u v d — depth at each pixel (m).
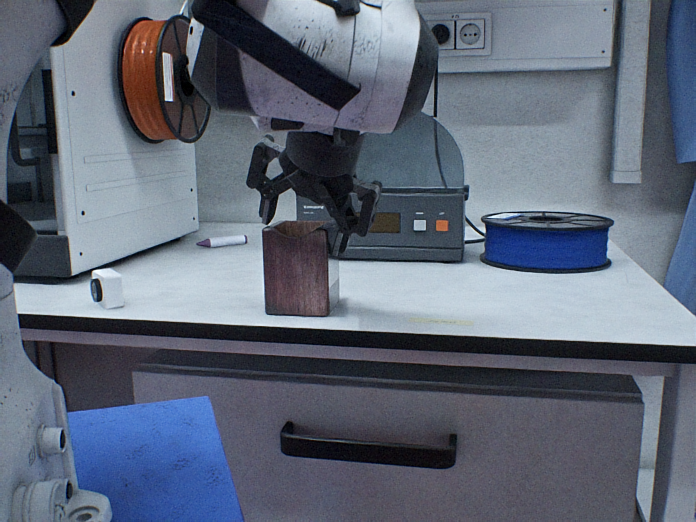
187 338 0.739
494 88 1.366
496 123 1.379
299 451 0.750
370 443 0.732
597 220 1.016
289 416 0.787
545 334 0.673
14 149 0.843
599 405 0.711
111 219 1.006
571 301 0.800
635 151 1.296
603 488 0.728
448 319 0.730
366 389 0.761
